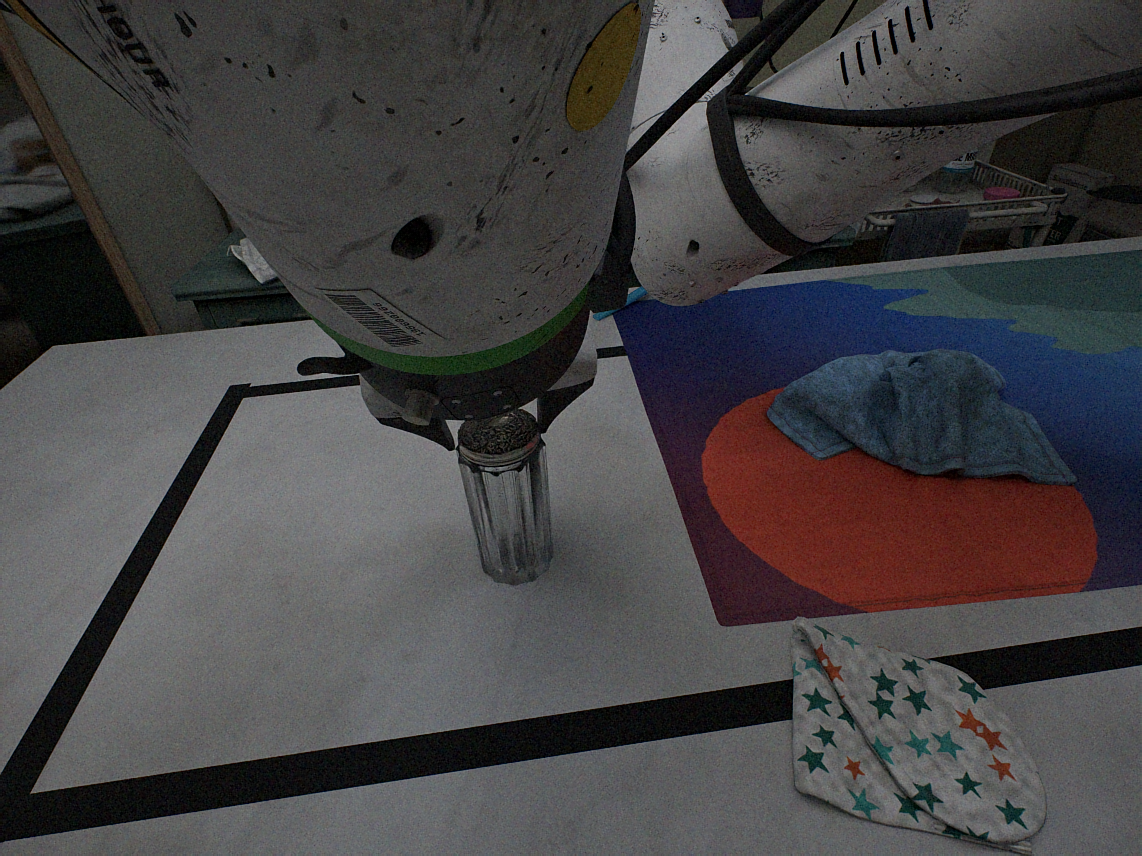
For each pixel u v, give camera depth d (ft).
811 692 1.200
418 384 0.638
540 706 1.262
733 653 1.336
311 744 1.225
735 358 2.350
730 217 1.212
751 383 2.201
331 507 1.793
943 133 0.967
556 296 0.528
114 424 2.222
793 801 1.092
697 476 1.809
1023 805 1.037
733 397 2.135
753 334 2.495
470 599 1.494
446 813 1.108
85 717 1.299
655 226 1.336
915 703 1.176
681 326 2.589
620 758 1.169
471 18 0.251
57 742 1.257
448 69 0.269
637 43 0.355
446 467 1.914
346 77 0.263
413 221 0.379
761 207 1.160
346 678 1.339
